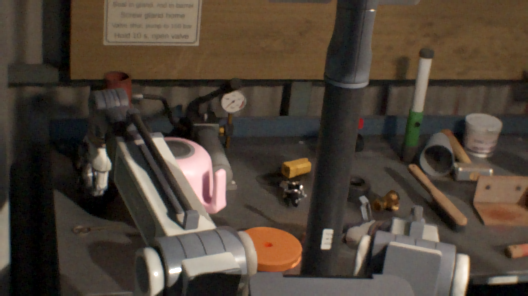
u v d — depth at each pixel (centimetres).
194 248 146.6
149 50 247.9
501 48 271.3
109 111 178.0
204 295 145.2
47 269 281.7
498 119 283.6
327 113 130.0
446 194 249.8
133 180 161.2
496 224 237.7
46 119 260.8
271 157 258.6
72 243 212.8
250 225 226.7
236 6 247.9
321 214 136.0
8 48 249.4
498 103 290.2
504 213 242.2
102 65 246.9
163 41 247.6
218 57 253.1
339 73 126.4
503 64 273.8
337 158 132.0
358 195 240.2
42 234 276.4
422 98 255.7
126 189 164.9
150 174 161.4
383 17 258.7
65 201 228.2
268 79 264.0
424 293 148.6
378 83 278.4
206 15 247.1
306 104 269.3
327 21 255.5
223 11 247.7
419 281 148.7
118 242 214.9
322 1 128.2
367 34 124.2
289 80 265.6
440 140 260.0
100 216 223.8
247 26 251.0
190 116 255.3
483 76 274.1
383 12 258.0
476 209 242.7
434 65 268.9
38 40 250.2
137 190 159.7
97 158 191.0
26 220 271.6
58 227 217.9
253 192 240.8
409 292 134.1
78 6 238.5
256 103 271.2
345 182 134.4
